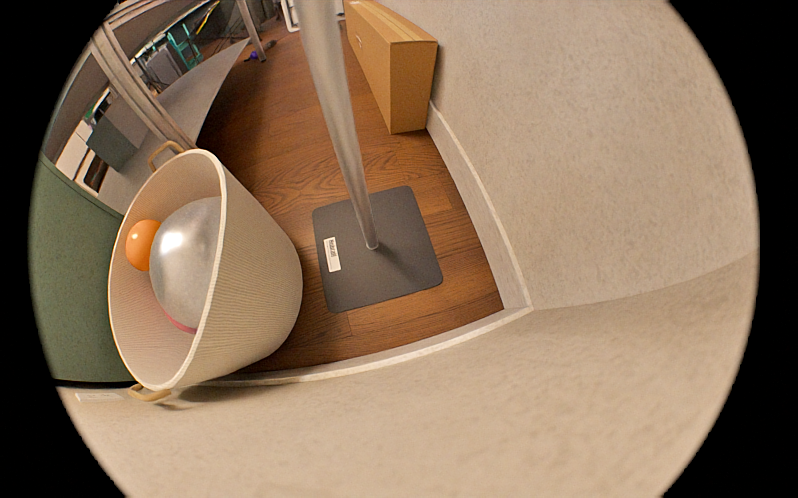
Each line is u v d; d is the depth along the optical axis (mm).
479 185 484
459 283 518
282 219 573
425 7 365
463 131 490
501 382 155
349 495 59
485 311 494
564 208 262
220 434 113
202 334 176
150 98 183
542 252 337
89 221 139
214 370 220
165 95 627
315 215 572
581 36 107
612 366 82
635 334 91
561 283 299
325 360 454
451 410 138
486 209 480
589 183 203
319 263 528
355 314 493
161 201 316
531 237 361
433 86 547
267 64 958
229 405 205
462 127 487
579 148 201
